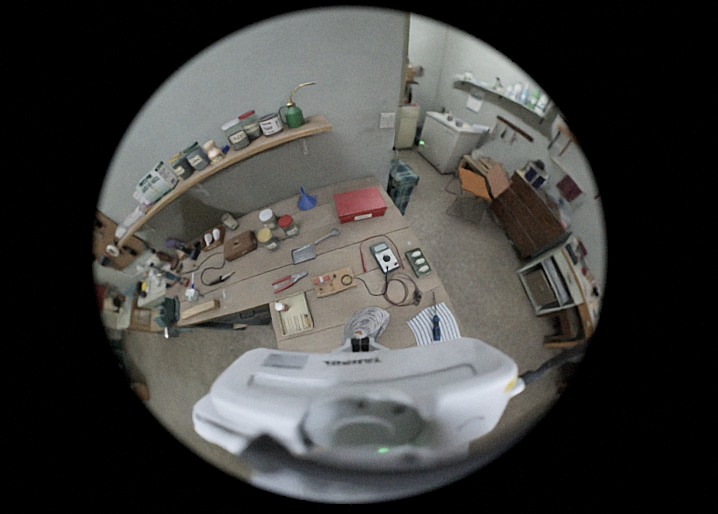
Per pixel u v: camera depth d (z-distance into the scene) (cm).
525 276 129.1
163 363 108.2
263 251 74.5
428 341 52.4
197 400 93.3
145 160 29.4
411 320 56.6
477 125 143.6
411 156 247.4
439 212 186.9
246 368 8.2
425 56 114.6
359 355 10.7
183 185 39.9
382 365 9.1
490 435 62.2
